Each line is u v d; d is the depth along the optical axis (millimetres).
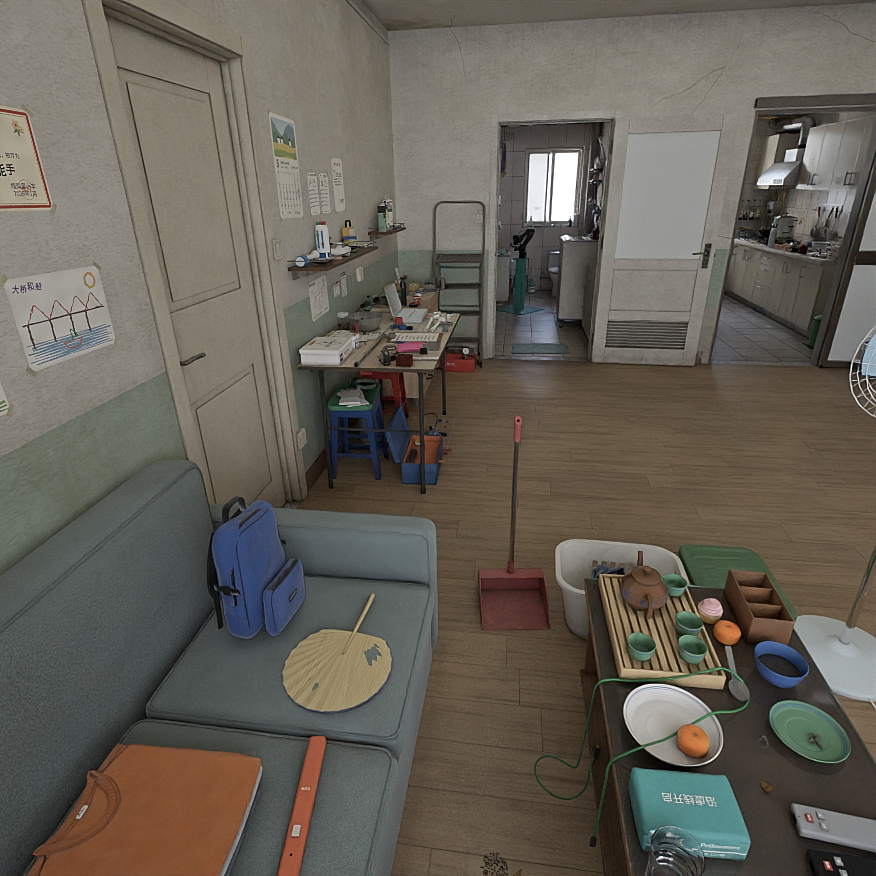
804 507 2833
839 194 6257
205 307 2123
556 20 4200
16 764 1041
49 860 956
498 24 4273
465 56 4391
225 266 2259
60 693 1135
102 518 1342
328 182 3190
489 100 4492
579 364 5160
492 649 2004
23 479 1269
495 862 1371
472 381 4768
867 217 4404
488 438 3683
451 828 1446
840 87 4131
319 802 1098
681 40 4152
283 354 2645
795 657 1323
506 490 3049
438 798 1518
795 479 3100
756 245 7001
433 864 1369
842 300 4678
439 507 2901
